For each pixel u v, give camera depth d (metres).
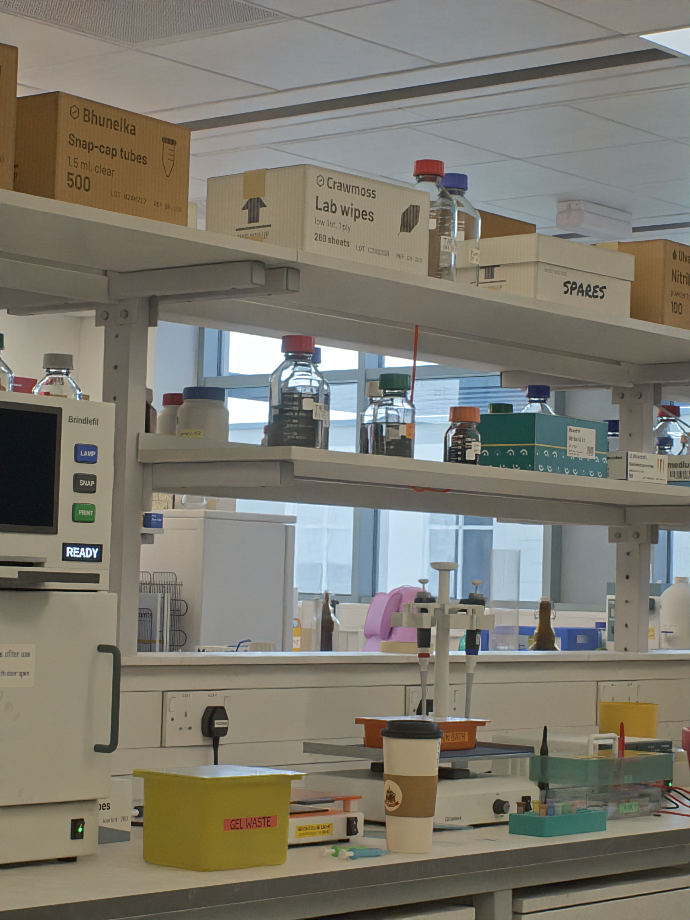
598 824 3.213
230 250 3.218
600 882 3.260
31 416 2.619
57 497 2.650
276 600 8.288
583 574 10.548
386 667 3.950
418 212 3.614
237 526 8.131
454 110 6.732
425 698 3.730
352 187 3.495
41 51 6.137
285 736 3.743
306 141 7.275
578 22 5.652
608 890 3.208
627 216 8.412
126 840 2.917
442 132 7.060
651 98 6.492
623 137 7.053
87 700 2.660
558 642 9.279
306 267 3.367
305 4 5.555
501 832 3.159
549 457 3.916
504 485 3.921
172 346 12.025
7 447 2.590
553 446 3.927
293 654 3.799
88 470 2.694
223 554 8.071
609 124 6.865
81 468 2.686
